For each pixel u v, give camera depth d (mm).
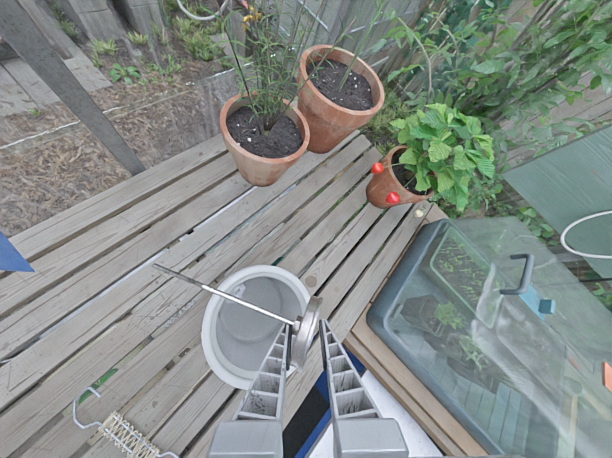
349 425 78
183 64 1547
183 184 469
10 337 311
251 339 402
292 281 259
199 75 1562
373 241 576
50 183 1046
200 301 403
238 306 415
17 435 283
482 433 414
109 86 1315
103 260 378
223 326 392
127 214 415
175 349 367
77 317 342
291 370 226
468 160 370
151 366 350
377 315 455
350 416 83
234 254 452
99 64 1333
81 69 1293
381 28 1455
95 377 325
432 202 1883
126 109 1296
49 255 357
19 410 291
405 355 434
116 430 312
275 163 374
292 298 352
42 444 287
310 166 597
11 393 294
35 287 338
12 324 317
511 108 689
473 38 1536
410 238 637
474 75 699
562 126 654
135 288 379
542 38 577
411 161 411
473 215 2006
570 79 581
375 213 612
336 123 457
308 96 436
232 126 394
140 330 361
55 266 355
